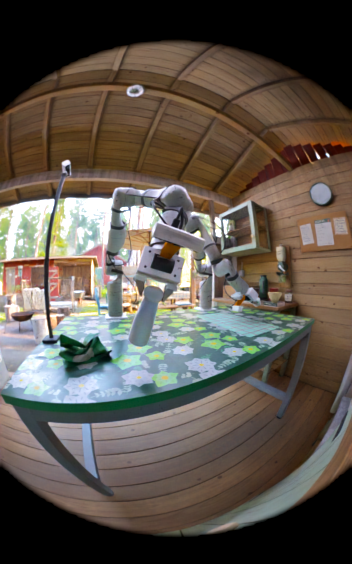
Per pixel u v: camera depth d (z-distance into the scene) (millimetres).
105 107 562
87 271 9460
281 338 468
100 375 282
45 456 234
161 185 1492
